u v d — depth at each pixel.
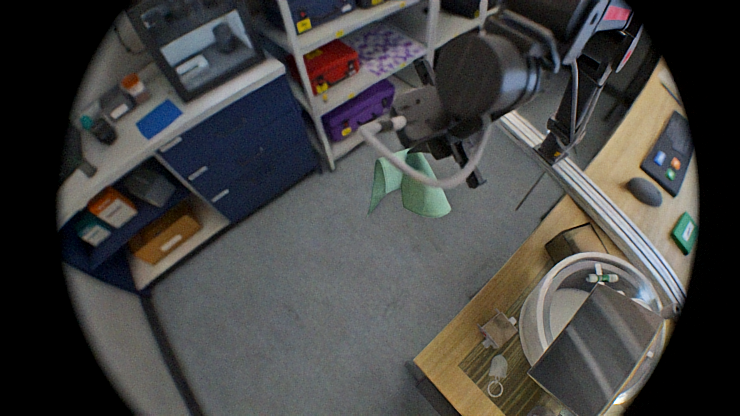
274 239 1.660
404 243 1.604
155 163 1.420
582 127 0.445
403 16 1.927
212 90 1.112
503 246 1.563
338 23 1.239
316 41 1.172
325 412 1.209
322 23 1.230
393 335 1.367
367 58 1.677
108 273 1.249
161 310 1.470
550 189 1.729
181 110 1.064
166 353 1.303
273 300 1.481
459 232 1.620
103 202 1.102
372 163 1.903
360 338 1.368
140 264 1.490
